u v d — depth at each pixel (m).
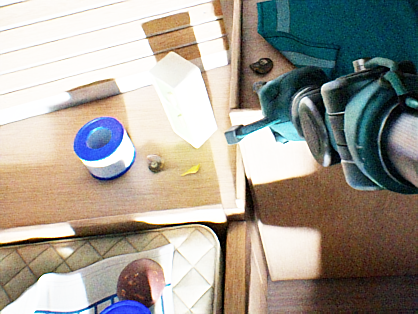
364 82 0.353
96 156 0.930
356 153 0.328
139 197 0.954
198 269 0.842
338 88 0.365
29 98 1.066
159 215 0.889
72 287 0.831
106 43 1.013
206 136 1.023
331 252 1.273
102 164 0.942
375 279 1.481
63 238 0.920
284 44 0.882
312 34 0.921
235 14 0.927
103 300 0.813
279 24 0.948
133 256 0.858
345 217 1.102
